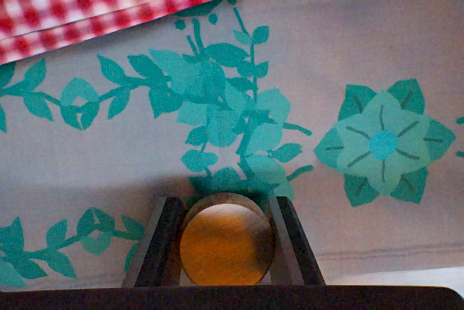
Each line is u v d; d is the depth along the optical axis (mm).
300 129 141
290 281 88
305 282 86
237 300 67
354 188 144
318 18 137
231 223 109
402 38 139
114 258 143
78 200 140
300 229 110
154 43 134
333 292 69
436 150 144
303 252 98
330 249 147
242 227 110
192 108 138
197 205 115
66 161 138
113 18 110
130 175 140
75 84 135
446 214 147
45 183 139
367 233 146
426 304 67
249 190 143
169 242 105
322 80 139
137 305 66
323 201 144
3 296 68
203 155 140
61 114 136
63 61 134
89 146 138
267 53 137
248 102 139
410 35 139
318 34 137
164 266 94
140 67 136
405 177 145
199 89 137
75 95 136
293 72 138
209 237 109
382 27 138
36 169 138
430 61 140
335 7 136
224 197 113
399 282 151
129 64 135
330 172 143
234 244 110
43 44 111
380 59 139
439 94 142
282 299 67
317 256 147
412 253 148
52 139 137
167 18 134
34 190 139
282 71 138
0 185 138
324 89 139
